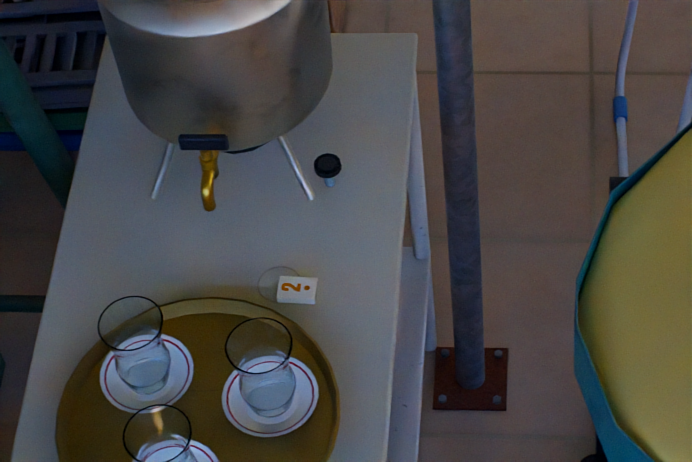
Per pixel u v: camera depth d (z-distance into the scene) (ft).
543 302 7.811
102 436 5.246
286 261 5.609
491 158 8.364
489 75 8.703
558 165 8.298
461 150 6.257
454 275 6.901
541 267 7.933
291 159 5.664
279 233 5.683
